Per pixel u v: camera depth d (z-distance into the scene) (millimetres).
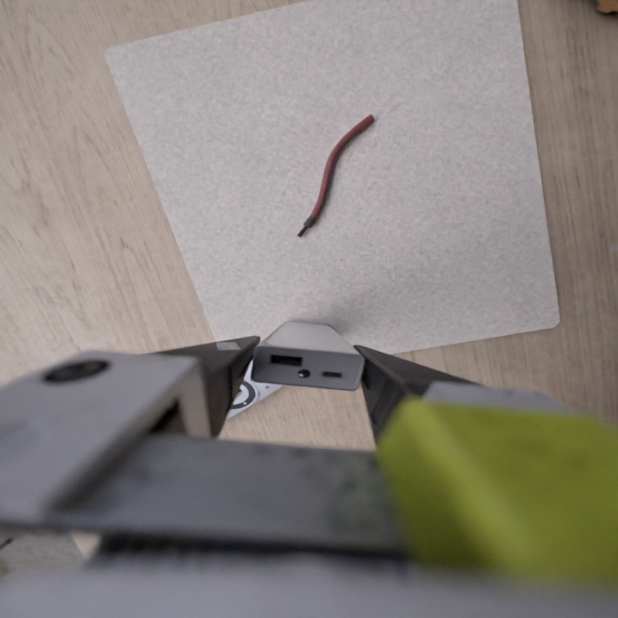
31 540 1217
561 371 197
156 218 181
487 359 196
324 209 174
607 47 157
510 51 155
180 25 159
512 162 167
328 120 164
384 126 164
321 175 170
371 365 78
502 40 154
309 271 182
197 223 177
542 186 173
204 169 170
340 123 164
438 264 179
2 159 175
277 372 81
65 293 192
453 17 153
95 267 188
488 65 157
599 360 195
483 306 184
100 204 180
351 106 162
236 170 170
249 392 173
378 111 162
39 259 187
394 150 166
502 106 161
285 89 161
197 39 157
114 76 161
